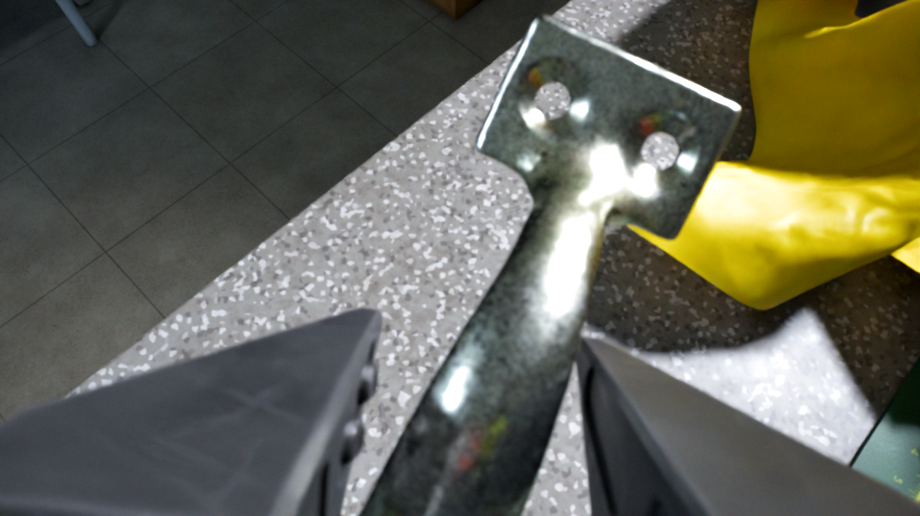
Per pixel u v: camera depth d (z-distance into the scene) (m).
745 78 0.294
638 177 0.108
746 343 0.234
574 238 0.091
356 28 1.558
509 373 0.083
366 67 1.500
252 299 0.237
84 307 1.205
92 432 0.052
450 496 0.081
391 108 1.445
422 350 0.230
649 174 0.109
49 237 1.272
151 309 1.206
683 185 0.108
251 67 1.492
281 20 1.565
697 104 0.106
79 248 1.263
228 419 0.058
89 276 1.235
